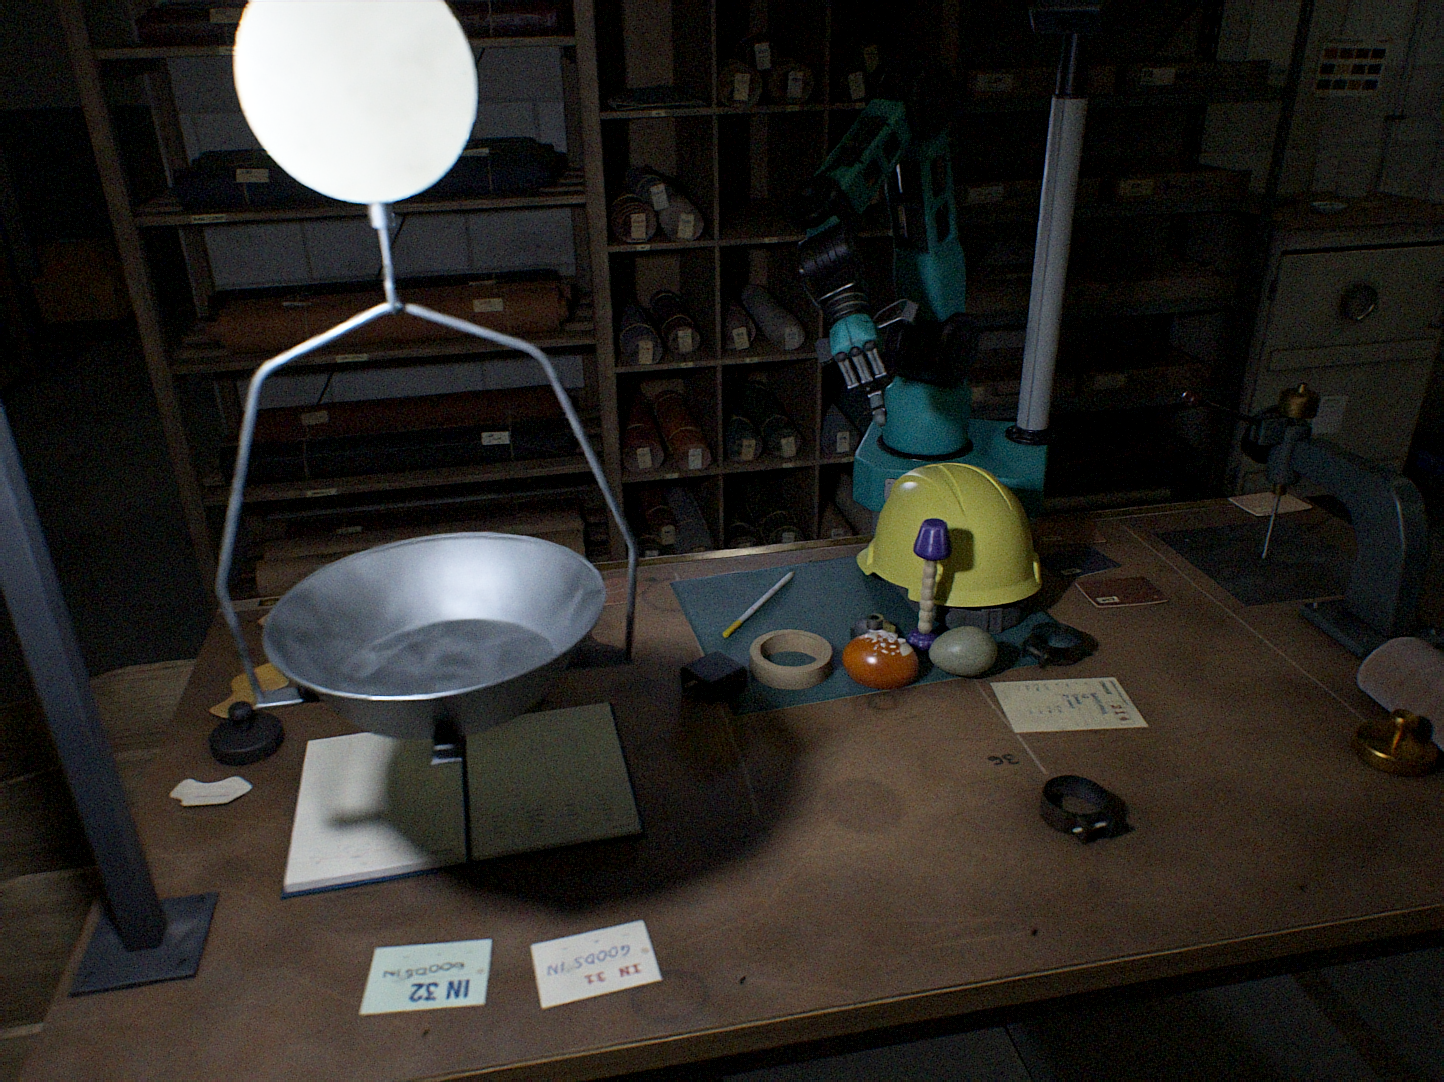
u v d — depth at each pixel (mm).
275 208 2546
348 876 1032
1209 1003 1666
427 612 992
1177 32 3317
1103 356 3630
